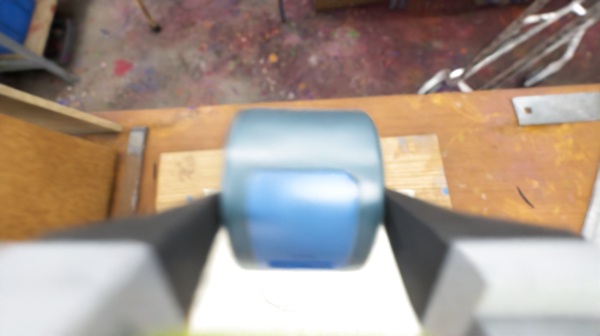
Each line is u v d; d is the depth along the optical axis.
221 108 0.344
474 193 0.291
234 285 0.273
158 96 1.357
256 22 1.435
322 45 1.363
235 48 1.400
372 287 0.263
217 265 0.280
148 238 0.058
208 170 0.310
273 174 0.088
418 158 0.295
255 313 0.265
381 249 0.272
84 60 1.456
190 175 0.310
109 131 0.342
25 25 1.256
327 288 0.266
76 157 0.270
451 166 0.301
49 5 1.304
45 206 0.238
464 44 1.301
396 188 0.288
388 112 0.325
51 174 0.245
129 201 0.311
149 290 0.053
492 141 0.305
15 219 0.215
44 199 0.238
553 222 0.277
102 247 0.052
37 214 0.231
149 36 1.466
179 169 0.313
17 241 0.215
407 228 0.073
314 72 1.324
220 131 0.335
